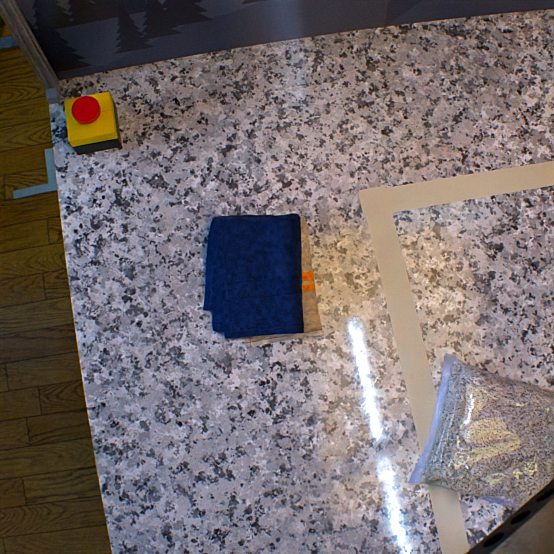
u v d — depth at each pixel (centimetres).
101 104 96.0
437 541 88.8
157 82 102.8
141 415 91.6
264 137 101.2
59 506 167.7
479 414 89.4
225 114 101.9
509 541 43.6
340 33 105.6
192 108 102.0
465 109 103.2
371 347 94.6
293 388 93.0
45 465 170.0
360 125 102.1
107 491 89.2
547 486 48.2
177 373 93.1
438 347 94.8
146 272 96.1
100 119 95.4
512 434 88.6
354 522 89.1
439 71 104.6
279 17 98.2
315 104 102.6
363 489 90.2
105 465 90.0
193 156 100.2
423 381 93.7
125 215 97.9
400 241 98.1
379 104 102.9
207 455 90.7
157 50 100.5
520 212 99.7
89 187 98.7
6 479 168.8
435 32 106.2
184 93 102.5
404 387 93.4
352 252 97.6
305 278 94.2
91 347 93.5
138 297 95.3
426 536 88.9
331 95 103.1
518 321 95.9
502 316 96.0
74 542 165.8
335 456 91.1
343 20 102.2
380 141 101.6
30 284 180.6
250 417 92.0
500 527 46.4
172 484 89.7
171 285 95.8
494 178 100.7
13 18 81.8
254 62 104.0
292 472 90.5
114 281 95.7
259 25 99.4
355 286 96.5
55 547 165.3
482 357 94.6
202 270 96.4
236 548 88.0
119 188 98.8
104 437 90.8
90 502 168.2
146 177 99.3
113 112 96.8
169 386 92.6
